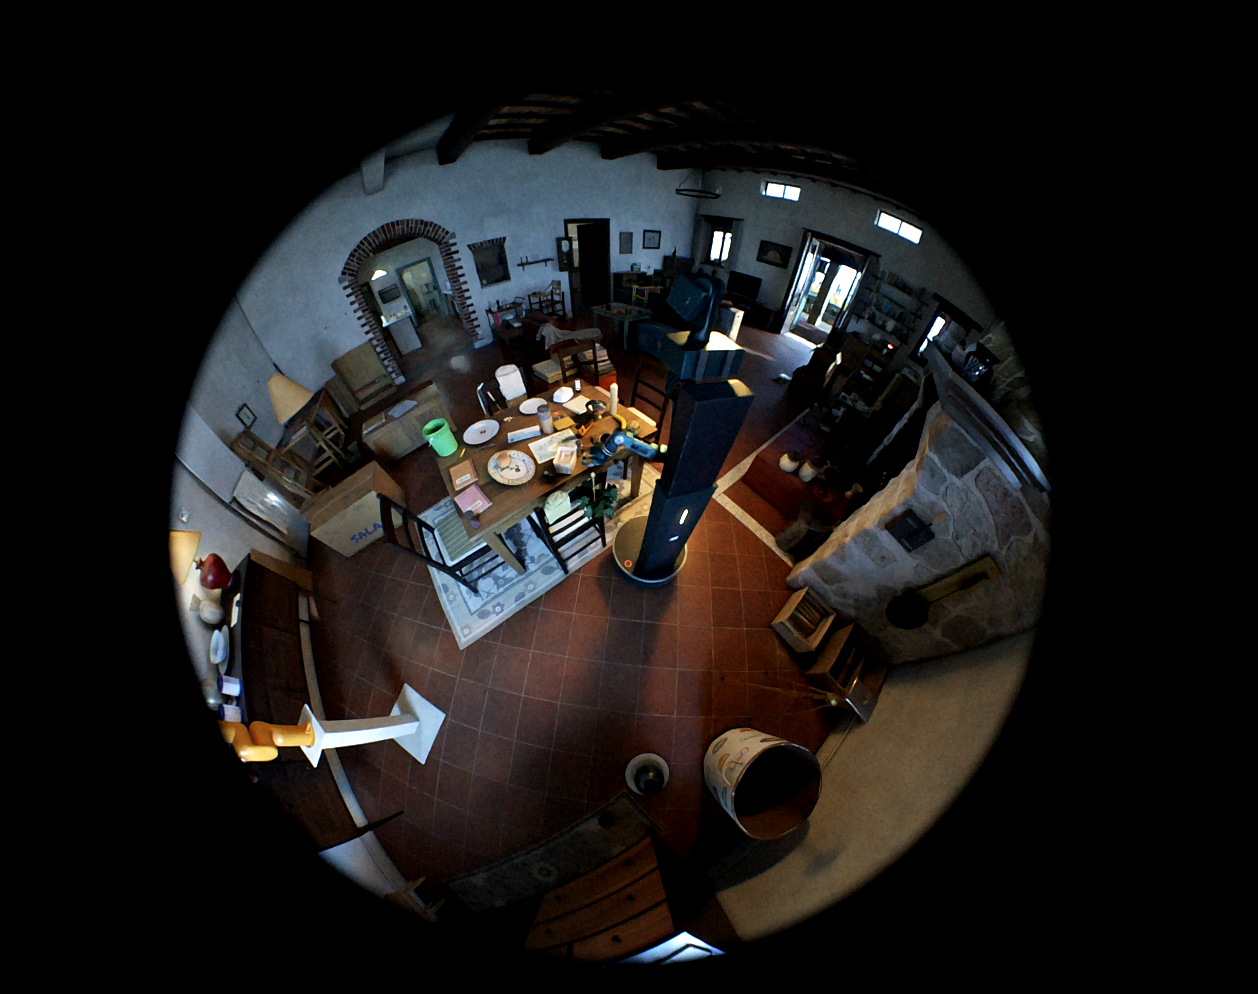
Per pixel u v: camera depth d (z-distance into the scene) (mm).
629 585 1805
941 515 624
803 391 3257
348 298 2204
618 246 4273
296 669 907
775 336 4855
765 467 2007
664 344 621
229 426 1014
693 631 1621
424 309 8125
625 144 1957
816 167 1235
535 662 1528
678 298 517
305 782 466
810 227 2798
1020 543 322
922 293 1909
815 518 1554
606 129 1576
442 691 1393
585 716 1356
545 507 1058
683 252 5142
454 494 1316
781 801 825
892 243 1775
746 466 2429
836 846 436
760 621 1631
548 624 1662
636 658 1540
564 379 2170
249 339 1198
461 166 1604
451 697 1378
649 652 1559
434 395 2413
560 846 900
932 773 356
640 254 4680
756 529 2034
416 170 1279
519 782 1123
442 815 934
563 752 1237
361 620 1608
